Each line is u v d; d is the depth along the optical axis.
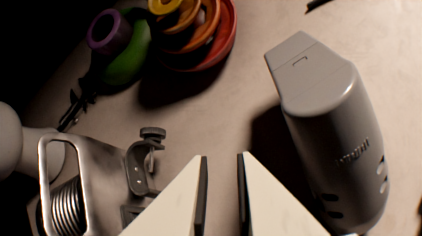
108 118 0.489
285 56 0.252
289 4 0.341
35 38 2.561
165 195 0.080
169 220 0.069
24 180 0.577
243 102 0.349
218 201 0.330
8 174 0.432
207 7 0.363
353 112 0.151
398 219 0.182
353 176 0.160
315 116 0.162
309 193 0.263
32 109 0.647
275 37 0.344
